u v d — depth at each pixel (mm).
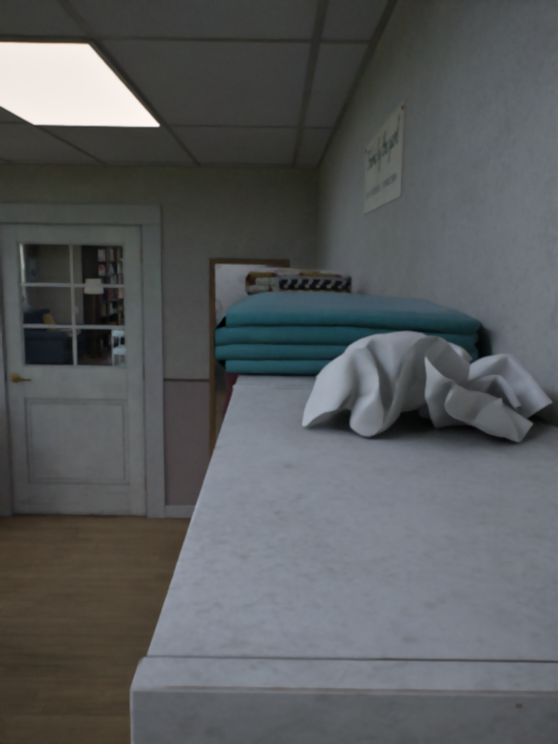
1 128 3179
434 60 1162
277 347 817
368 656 244
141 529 4587
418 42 1298
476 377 586
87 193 4421
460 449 515
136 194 4423
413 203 1323
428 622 268
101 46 1901
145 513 4805
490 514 383
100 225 4459
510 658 245
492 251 834
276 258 4495
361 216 2136
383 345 581
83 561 4093
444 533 356
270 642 252
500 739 227
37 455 4734
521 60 744
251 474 448
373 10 1603
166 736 227
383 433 559
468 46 954
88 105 2623
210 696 225
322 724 226
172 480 4761
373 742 228
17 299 4542
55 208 4418
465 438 547
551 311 653
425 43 1236
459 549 336
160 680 228
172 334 4582
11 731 2624
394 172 1524
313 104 2583
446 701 225
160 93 2448
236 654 244
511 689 227
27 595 3674
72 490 4776
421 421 603
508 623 268
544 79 679
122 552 4226
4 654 3129
